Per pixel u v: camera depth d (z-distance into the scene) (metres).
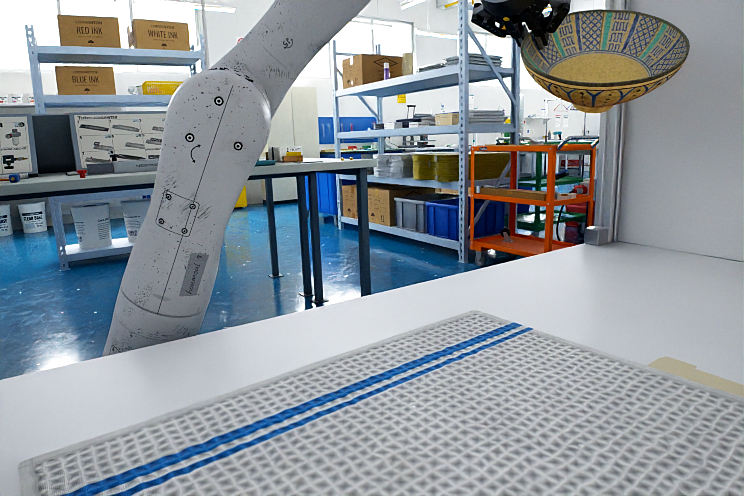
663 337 0.420
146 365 0.401
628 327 0.446
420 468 0.260
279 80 0.473
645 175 0.754
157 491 0.246
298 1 0.420
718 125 0.654
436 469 0.259
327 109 8.381
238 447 0.283
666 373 0.350
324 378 0.366
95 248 4.083
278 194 7.657
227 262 3.972
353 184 5.231
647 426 0.287
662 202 0.738
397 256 3.982
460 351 0.405
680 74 0.686
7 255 4.546
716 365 0.363
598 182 0.794
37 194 2.034
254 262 3.942
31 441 0.294
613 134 0.759
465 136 3.496
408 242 4.511
